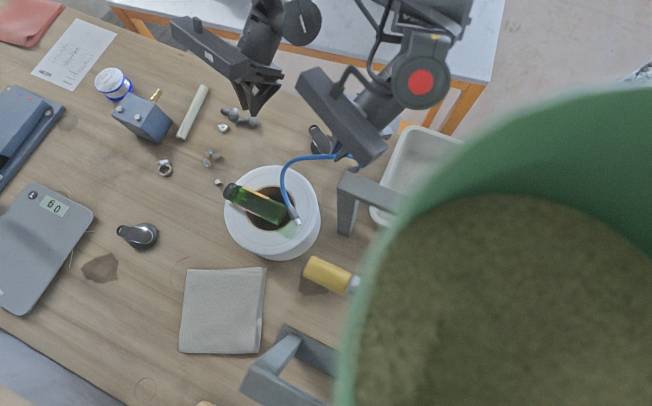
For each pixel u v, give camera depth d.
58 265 0.620
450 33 0.342
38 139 0.715
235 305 0.595
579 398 0.175
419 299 0.200
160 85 0.752
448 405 0.181
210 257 0.630
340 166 0.673
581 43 1.788
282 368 0.399
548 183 0.199
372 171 0.667
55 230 0.641
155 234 0.635
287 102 0.724
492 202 0.219
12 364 0.530
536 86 1.722
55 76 0.772
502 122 0.113
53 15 0.820
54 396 0.504
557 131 0.142
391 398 0.186
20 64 0.788
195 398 0.559
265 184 0.556
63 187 0.687
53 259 0.624
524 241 0.207
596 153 0.161
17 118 0.698
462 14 0.348
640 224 0.194
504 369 0.182
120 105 0.652
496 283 0.198
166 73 0.761
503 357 0.183
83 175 0.693
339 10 0.751
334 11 0.751
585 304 0.191
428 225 0.216
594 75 1.726
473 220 0.214
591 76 1.725
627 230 0.204
